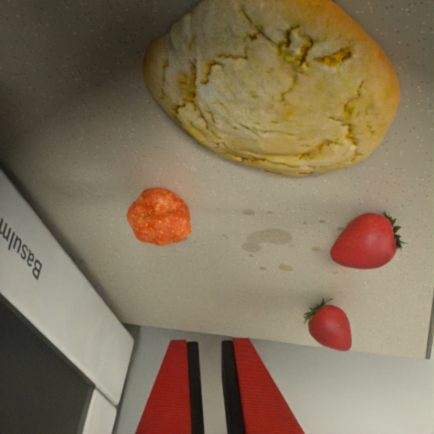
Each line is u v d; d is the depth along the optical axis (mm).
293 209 346
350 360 519
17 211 343
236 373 129
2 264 337
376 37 242
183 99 265
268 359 527
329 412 510
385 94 251
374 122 263
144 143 319
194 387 125
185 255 408
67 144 330
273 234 370
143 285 455
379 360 516
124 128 311
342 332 418
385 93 251
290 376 521
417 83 258
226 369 129
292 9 226
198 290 448
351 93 247
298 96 249
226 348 134
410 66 251
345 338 421
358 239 324
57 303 390
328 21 229
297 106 252
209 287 441
